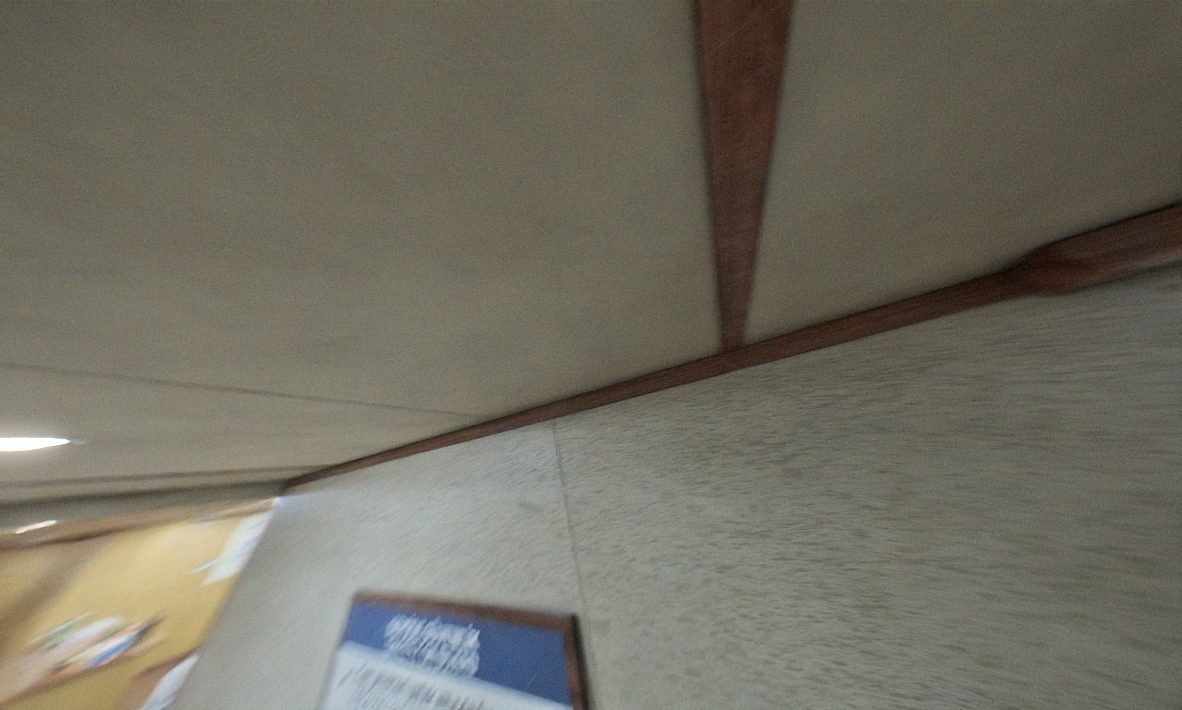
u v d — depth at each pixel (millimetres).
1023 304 264
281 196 114
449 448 625
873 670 205
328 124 95
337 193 116
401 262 156
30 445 324
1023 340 252
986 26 97
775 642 236
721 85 98
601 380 436
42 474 458
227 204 114
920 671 195
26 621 3091
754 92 101
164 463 515
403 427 533
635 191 136
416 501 587
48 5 66
